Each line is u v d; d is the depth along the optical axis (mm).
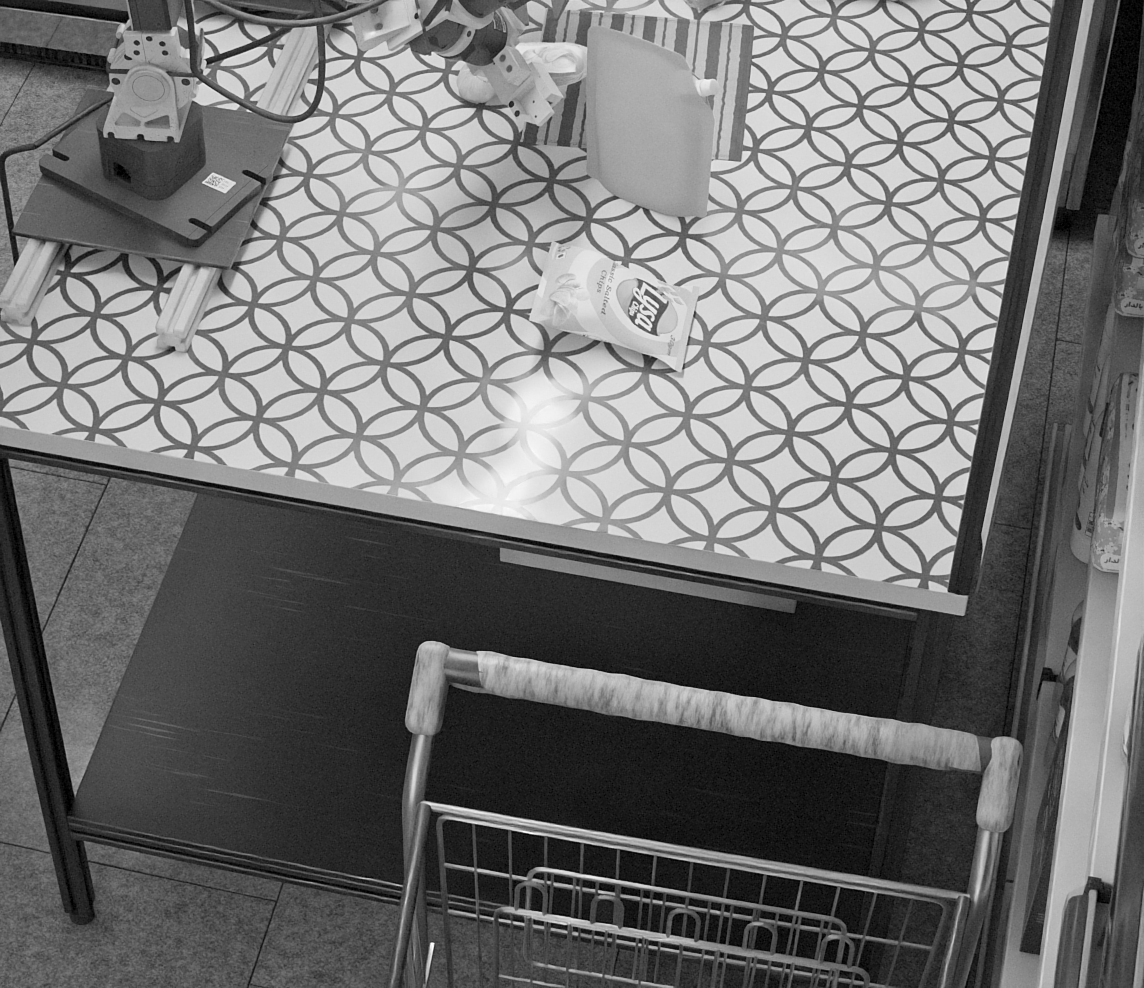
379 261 2687
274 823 3020
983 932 3083
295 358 2594
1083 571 2936
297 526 3318
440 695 2235
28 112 4185
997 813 2174
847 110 2861
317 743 3097
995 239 2730
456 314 2639
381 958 3169
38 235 2651
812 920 2949
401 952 2160
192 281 2627
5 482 2635
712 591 3243
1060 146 2086
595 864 2993
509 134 2821
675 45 2926
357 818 3028
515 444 2525
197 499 3344
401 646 3195
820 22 2962
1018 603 3557
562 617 3231
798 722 2201
